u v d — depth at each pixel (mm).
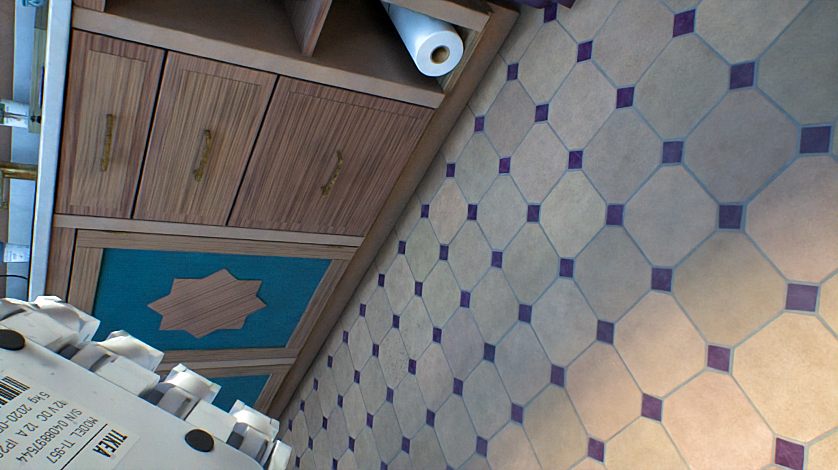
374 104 1304
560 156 1203
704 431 911
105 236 1340
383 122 1349
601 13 1139
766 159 861
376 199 1534
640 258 1027
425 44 1255
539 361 1213
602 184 1107
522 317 1264
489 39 1361
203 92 1149
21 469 88
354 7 1461
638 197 1038
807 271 806
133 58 1058
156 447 109
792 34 844
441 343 1509
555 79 1230
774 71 860
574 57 1190
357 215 1557
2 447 90
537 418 1208
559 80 1220
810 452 790
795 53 839
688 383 938
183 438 116
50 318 132
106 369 123
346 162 1404
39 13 1328
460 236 1472
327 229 1562
